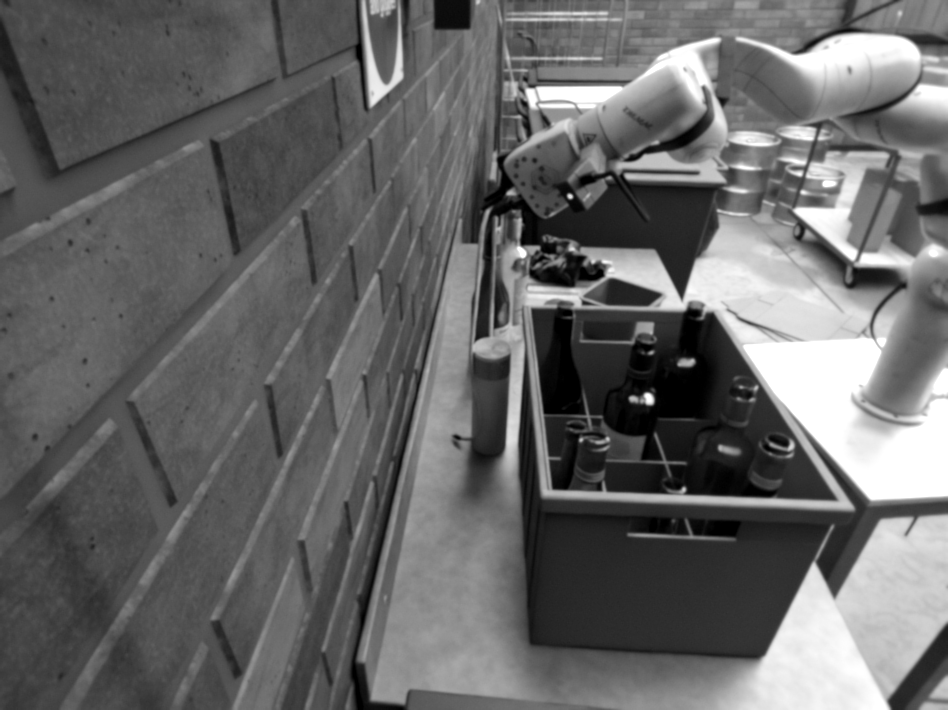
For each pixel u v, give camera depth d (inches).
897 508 35.71
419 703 18.64
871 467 37.27
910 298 38.36
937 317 37.58
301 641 18.04
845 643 28.22
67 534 7.79
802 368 46.73
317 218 17.67
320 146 17.64
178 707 10.92
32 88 6.91
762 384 28.39
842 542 37.51
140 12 8.86
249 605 13.89
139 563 9.70
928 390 39.85
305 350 17.13
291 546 16.65
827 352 48.66
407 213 34.11
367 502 26.72
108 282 8.40
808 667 27.26
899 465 37.39
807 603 30.04
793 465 25.32
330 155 18.67
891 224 139.56
